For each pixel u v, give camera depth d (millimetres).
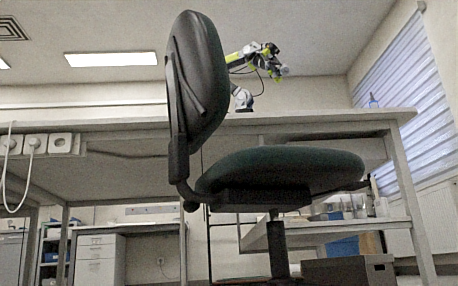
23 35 4179
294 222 1390
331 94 5398
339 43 4747
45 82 5185
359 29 4492
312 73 5437
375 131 1596
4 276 3922
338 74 5517
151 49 4603
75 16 3943
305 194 950
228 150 1711
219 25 4244
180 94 948
